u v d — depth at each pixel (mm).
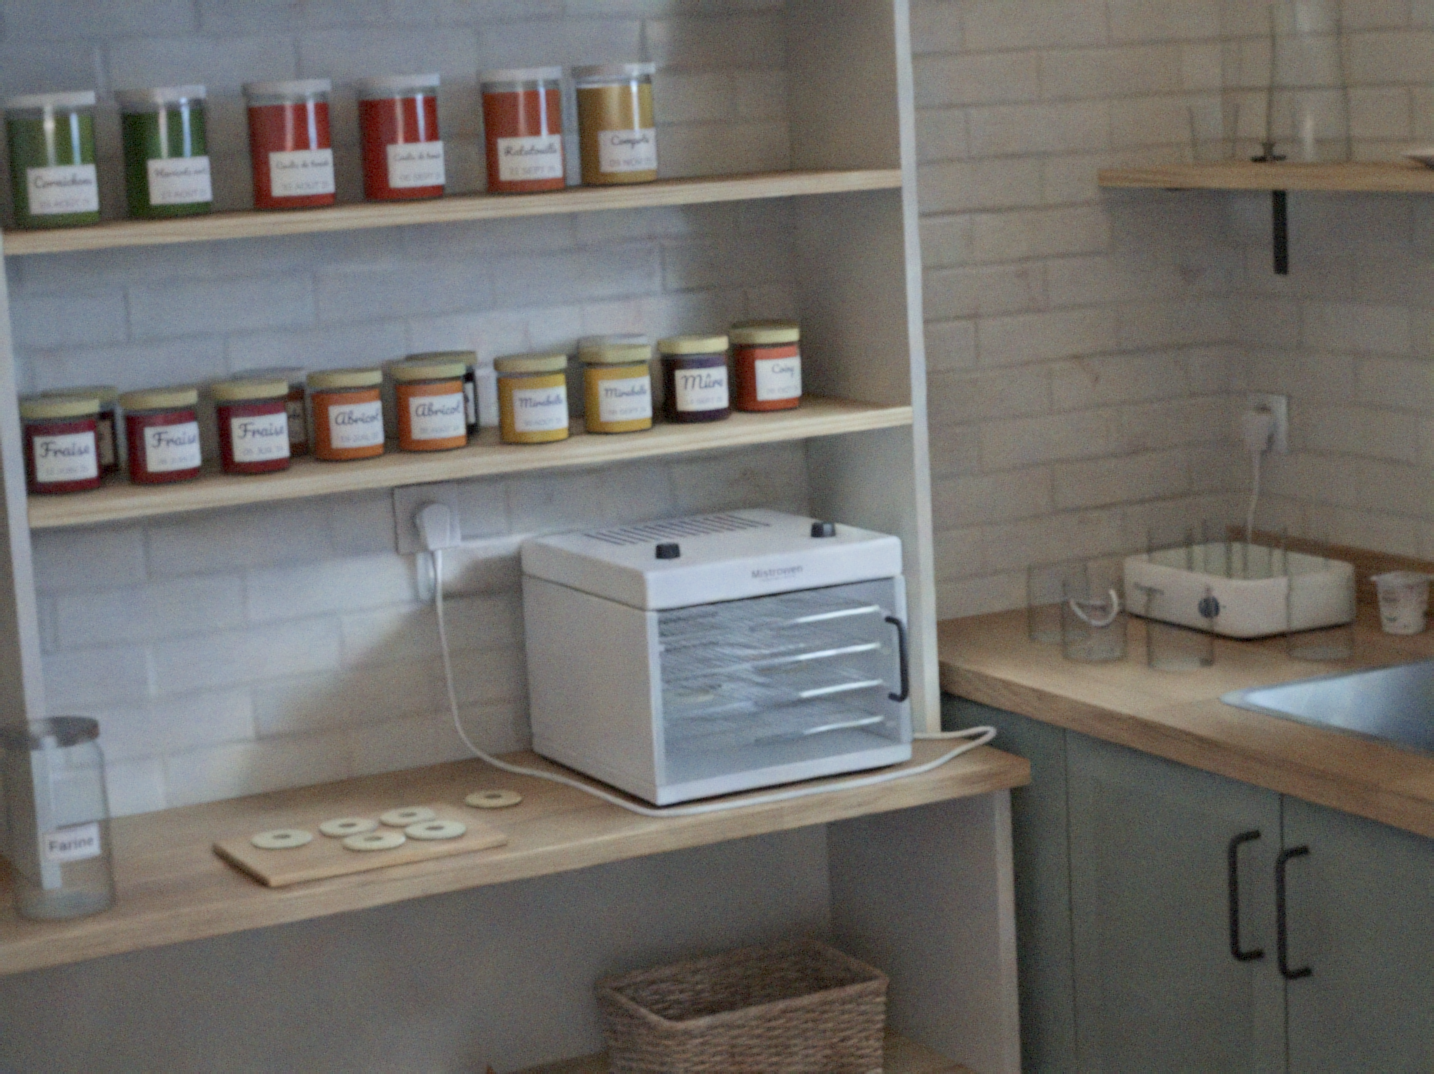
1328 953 3032
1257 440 3952
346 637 3491
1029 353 3891
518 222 3532
